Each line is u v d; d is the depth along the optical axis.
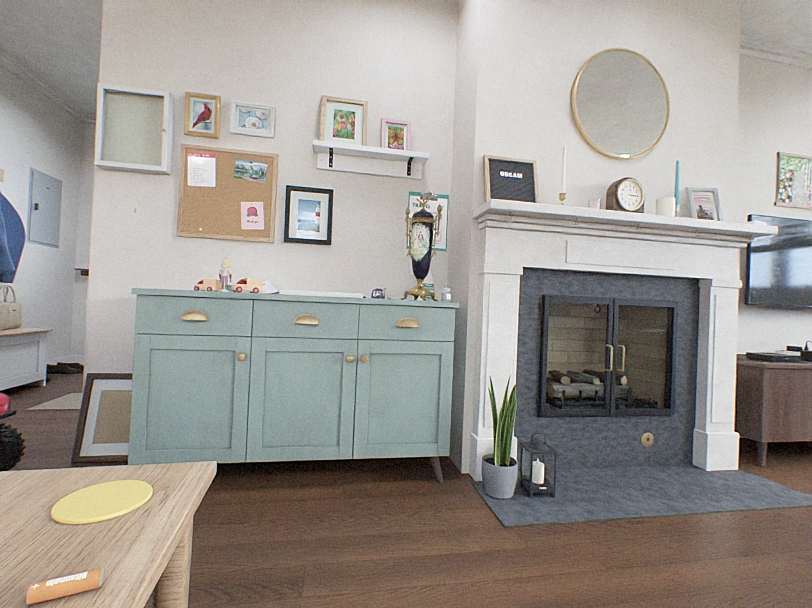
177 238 1.922
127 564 0.375
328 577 1.095
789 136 2.629
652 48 2.015
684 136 2.049
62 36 2.782
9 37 2.819
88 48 2.907
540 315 1.878
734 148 2.108
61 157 3.720
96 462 1.763
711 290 1.990
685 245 1.962
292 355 1.590
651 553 1.268
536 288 1.875
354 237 2.084
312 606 0.989
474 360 1.827
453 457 1.934
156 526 0.438
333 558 1.176
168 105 1.854
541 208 1.660
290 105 2.025
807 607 1.058
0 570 0.360
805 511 1.591
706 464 1.961
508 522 1.406
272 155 1.990
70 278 3.925
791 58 2.607
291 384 1.589
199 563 1.129
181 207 1.910
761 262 2.400
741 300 2.550
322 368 1.612
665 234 1.882
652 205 2.011
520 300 1.859
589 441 1.924
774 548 1.325
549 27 1.907
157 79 1.909
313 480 1.678
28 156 3.324
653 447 1.992
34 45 2.899
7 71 3.077
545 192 1.899
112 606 0.324
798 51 2.578
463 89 2.039
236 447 1.541
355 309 1.631
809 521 1.513
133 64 1.889
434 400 1.700
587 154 1.942
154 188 1.904
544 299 1.864
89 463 1.750
